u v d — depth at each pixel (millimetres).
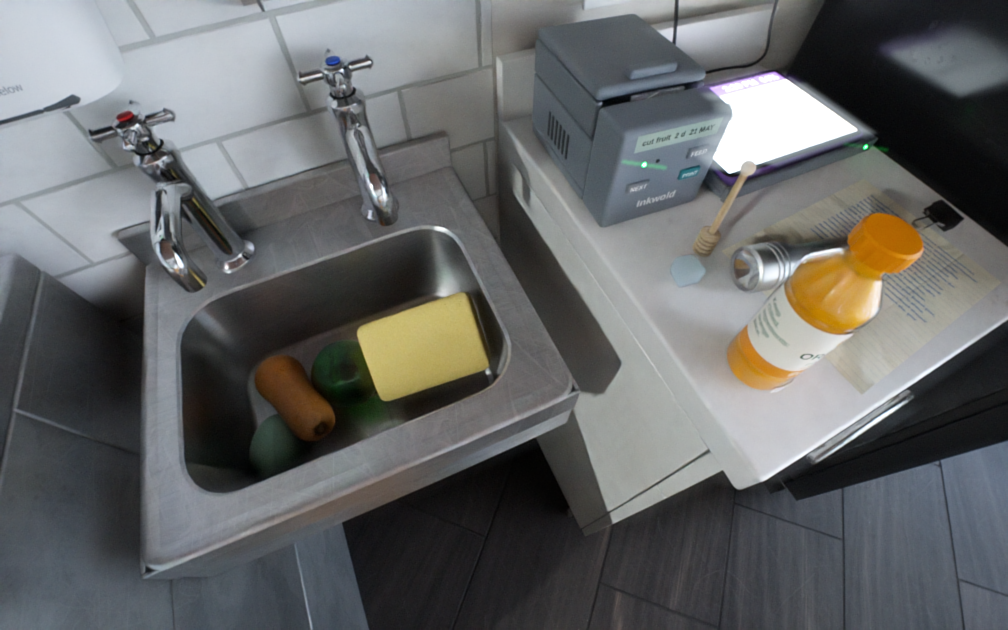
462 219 513
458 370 461
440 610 984
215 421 429
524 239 627
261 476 427
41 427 329
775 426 327
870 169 500
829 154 480
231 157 444
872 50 548
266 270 472
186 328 437
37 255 426
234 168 456
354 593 885
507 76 491
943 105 498
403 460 359
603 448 624
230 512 335
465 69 483
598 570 1031
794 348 282
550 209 498
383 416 506
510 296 452
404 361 456
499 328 444
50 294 388
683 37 548
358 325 575
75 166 380
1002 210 479
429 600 995
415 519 1097
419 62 454
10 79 246
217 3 337
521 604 991
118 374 445
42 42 243
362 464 358
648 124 347
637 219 448
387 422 502
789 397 340
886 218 225
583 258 462
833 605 975
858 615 962
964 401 588
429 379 460
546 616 977
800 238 435
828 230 441
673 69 367
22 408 318
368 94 458
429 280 578
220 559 348
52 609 282
